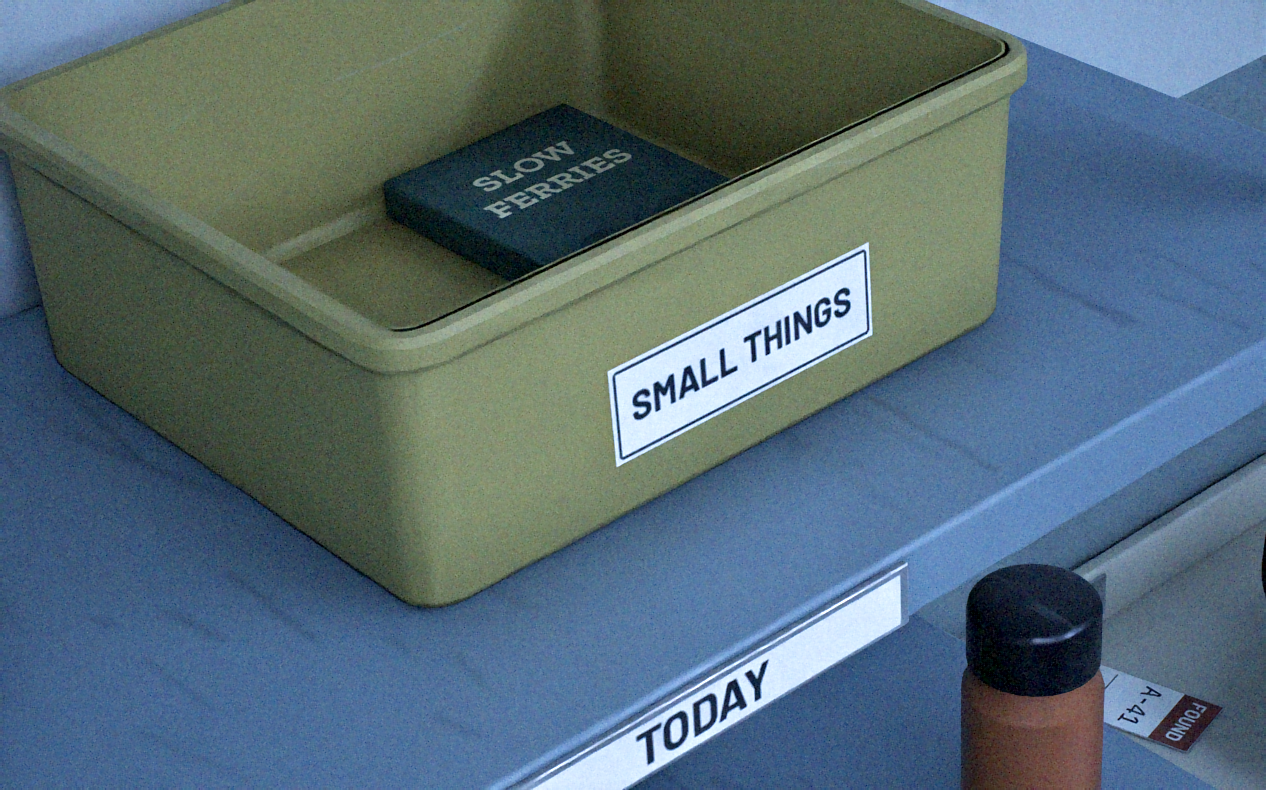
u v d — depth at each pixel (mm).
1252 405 1199
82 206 1133
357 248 1285
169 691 1032
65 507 1135
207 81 1228
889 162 1122
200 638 1058
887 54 1210
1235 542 1971
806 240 1108
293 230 1285
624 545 1092
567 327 1041
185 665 1045
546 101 1356
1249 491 1963
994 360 1187
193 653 1050
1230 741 1796
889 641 1667
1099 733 1381
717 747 1596
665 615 1054
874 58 1217
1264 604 1911
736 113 1300
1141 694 1836
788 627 1049
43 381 1215
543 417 1051
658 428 1089
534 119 1341
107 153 1208
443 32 1302
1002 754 1370
